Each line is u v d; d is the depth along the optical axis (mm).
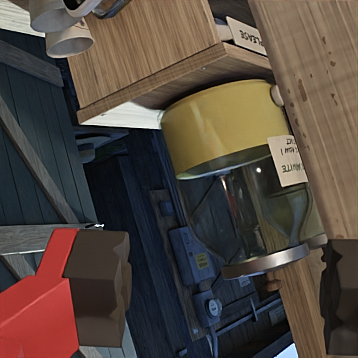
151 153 5656
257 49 856
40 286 105
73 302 111
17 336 100
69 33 759
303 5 171
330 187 169
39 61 2817
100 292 109
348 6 164
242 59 801
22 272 2100
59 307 108
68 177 2785
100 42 862
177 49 798
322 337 1337
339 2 165
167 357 6301
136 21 830
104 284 108
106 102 859
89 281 108
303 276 1350
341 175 167
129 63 837
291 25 173
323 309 121
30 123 2577
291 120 175
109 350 2597
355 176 165
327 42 168
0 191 2172
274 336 8358
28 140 2511
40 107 2727
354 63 164
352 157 165
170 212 5421
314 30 170
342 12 165
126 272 125
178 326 6473
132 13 833
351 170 166
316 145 171
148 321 6408
